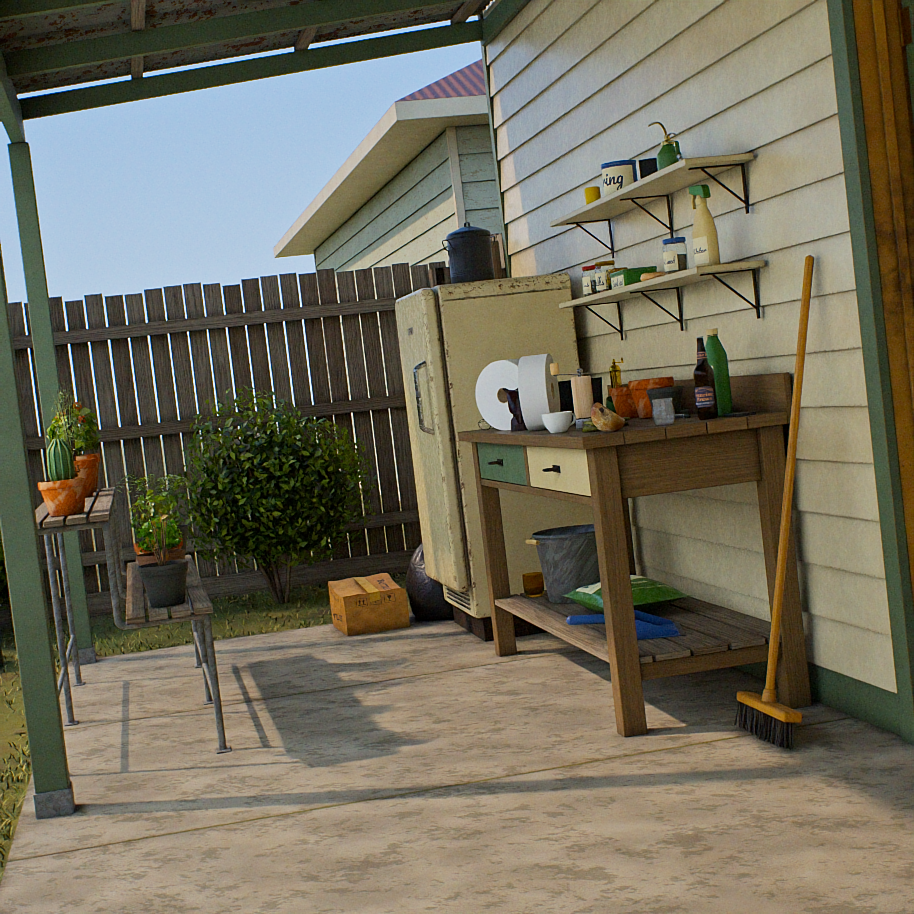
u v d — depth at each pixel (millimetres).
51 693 4150
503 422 5413
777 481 4376
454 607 6664
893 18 3801
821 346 4131
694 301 5010
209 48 6716
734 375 4768
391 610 6691
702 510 5185
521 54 6646
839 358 4059
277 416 7857
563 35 6057
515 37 6693
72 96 6738
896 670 3918
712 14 4602
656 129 5155
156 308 8394
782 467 4378
